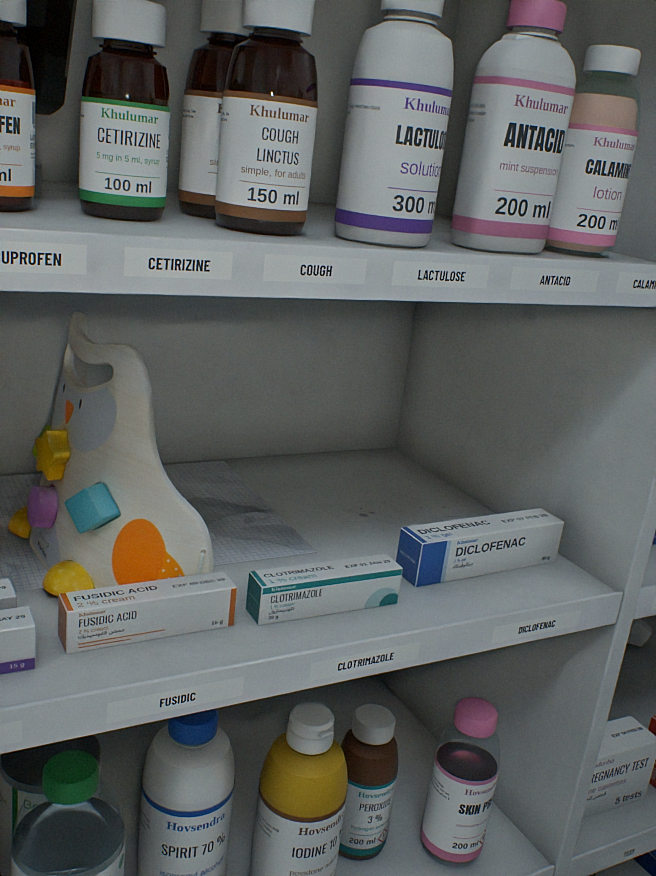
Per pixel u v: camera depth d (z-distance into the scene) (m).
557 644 0.777
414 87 0.507
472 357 0.862
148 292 0.440
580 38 0.716
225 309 0.842
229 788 0.661
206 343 0.845
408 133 0.515
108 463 0.588
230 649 0.568
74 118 0.723
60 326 0.775
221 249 0.451
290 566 0.622
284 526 0.756
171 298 0.814
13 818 0.665
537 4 0.540
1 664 0.513
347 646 0.584
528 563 0.734
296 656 0.566
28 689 0.505
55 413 0.642
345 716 0.971
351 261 0.483
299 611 0.611
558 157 0.578
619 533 0.707
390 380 0.961
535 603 0.676
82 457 0.598
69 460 0.611
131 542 0.594
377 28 0.510
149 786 0.649
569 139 0.611
